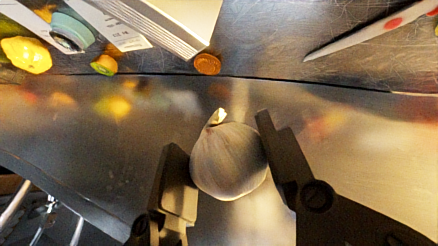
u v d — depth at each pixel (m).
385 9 0.110
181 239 0.070
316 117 0.223
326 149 0.204
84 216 0.254
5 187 1.546
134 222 0.063
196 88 0.292
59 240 1.754
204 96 0.281
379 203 0.163
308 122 0.223
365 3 0.111
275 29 0.165
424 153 0.168
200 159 0.076
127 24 0.113
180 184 0.081
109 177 0.271
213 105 0.271
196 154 0.079
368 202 0.167
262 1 0.138
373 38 0.137
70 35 0.203
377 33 0.124
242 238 0.191
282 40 0.178
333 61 0.185
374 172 0.177
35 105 0.441
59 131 0.357
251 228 0.193
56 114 0.386
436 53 0.135
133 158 0.273
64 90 0.416
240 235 0.193
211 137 0.082
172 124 0.277
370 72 0.181
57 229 1.820
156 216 0.067
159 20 0.105
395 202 0.159
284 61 0.211
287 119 0.232
